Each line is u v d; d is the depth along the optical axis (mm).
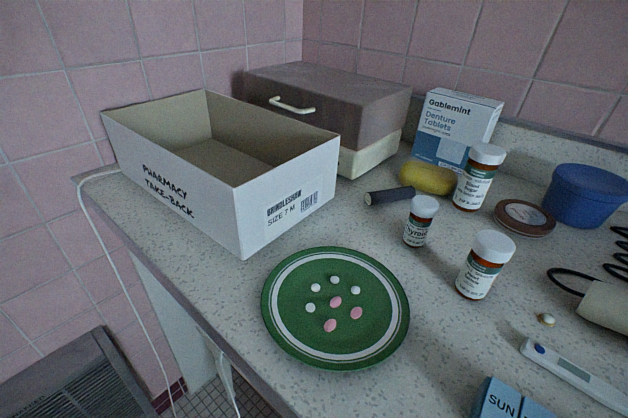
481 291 309
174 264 348
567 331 295
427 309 310
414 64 588
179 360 863
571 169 433
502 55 492
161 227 398
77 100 457
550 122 488
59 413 580
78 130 474
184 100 535
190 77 569
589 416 237
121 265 627
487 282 301
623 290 292
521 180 527
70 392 578
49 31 403
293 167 355
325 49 704
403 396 244
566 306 319
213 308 303
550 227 395
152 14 482
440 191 468
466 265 310
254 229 345
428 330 291
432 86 583
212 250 367
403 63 601
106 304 639
